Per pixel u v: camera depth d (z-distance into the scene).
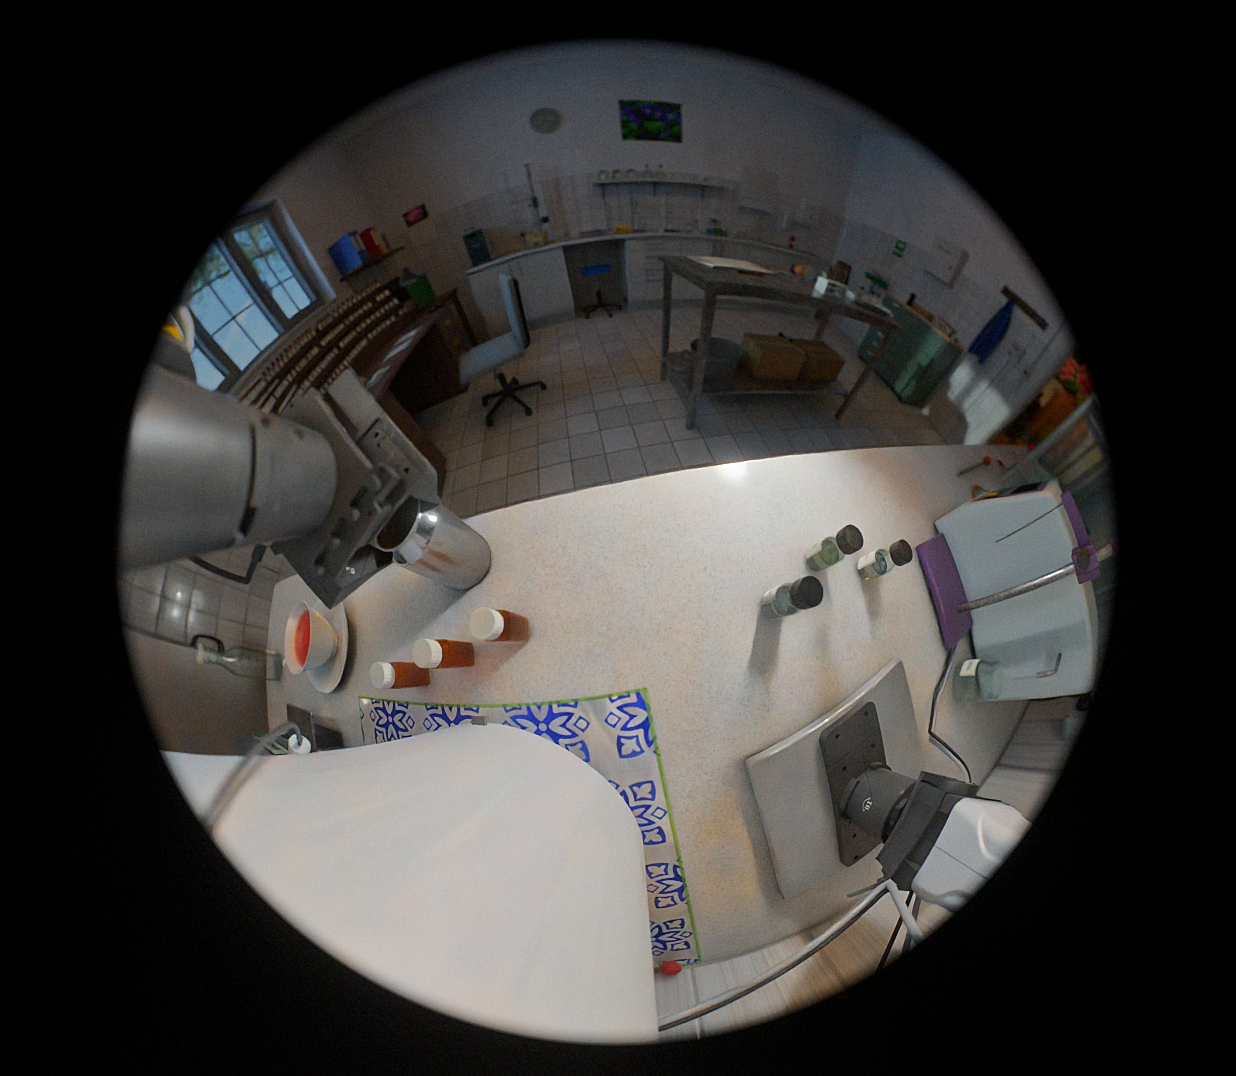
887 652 0.186
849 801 0.110
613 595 0.244
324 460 0.073
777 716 0.184
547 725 0.200
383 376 0.890
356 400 0.097
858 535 0.173
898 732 0.137
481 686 0.216
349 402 0.095
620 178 1.028
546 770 0.142
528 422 1.629
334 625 0.241
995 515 0.116
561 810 0.106
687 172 1.003
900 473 0.271
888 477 0.269
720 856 0.130
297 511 0.061
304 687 0.207
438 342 1.405
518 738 0.175
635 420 1.545
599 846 0.091
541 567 0.260
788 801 0.137
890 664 0.175
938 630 0.178
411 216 0.892
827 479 0.274
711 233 1.520
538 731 0.197
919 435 1.419
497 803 0.086
